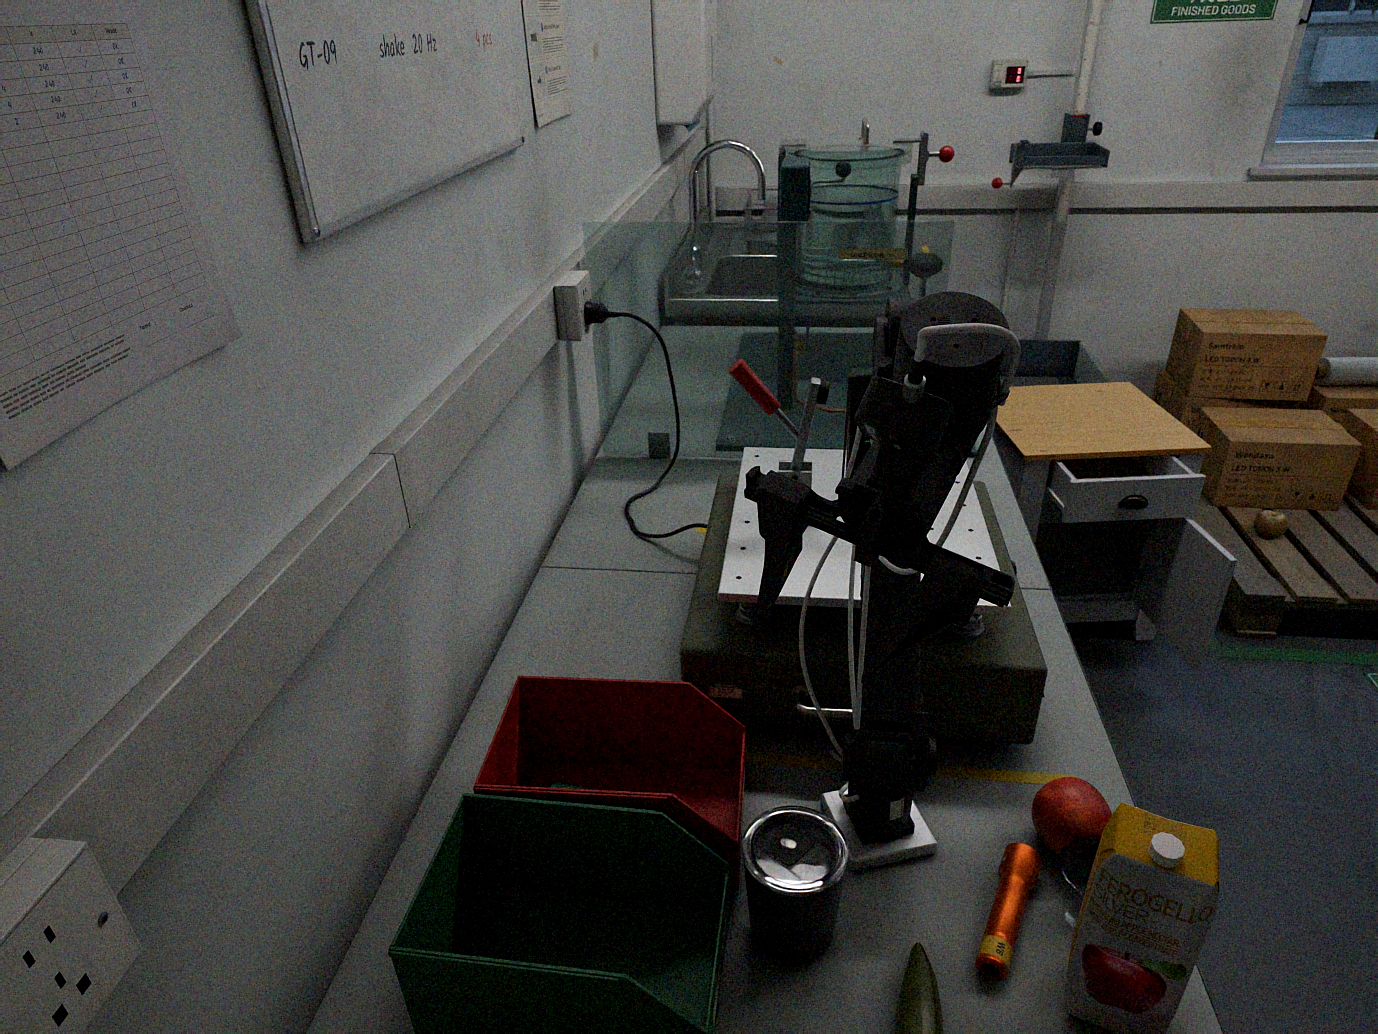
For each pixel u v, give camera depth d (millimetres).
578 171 1535
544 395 1384
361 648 836
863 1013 722
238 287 639
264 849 694
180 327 579
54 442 487
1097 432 2190
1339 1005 1518
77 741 510
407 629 932
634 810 760
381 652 876
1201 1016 712
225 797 644
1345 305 3111
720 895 796
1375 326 3133
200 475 606
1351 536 2550
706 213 3066
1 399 450
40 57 467
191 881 611
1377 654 2308
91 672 518
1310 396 2962
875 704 795
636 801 780
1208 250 3080
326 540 721
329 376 764
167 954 590
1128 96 2884
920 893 818
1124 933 642
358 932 801
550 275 1385
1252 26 2750
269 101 663
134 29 531
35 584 479
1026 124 2961
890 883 828
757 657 938
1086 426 2222
